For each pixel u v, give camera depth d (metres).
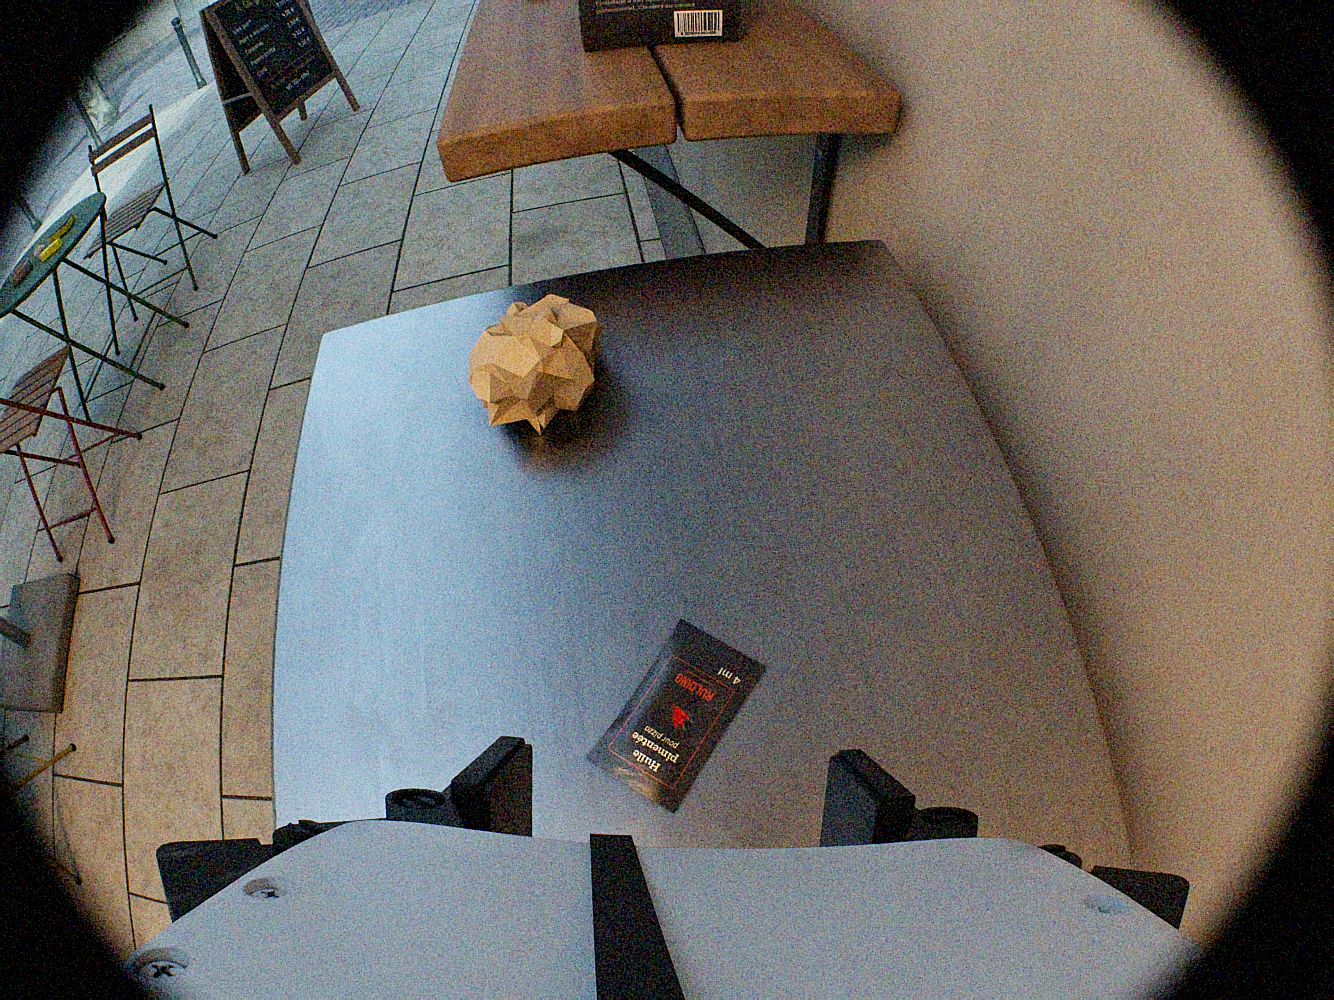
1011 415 0.323
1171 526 0.202
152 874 0.979
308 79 2.398
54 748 1.121
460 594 0.283
